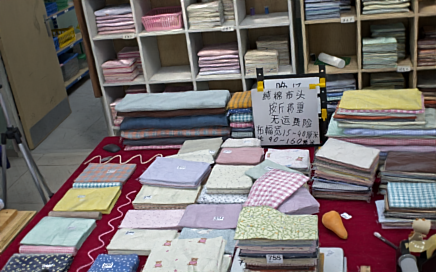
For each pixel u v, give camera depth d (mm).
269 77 2472
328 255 1642
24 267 1891
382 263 1718
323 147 2126
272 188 2026
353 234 1879
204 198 2146
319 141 2522
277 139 2558
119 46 4101
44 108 5088
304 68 3922
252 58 3605
